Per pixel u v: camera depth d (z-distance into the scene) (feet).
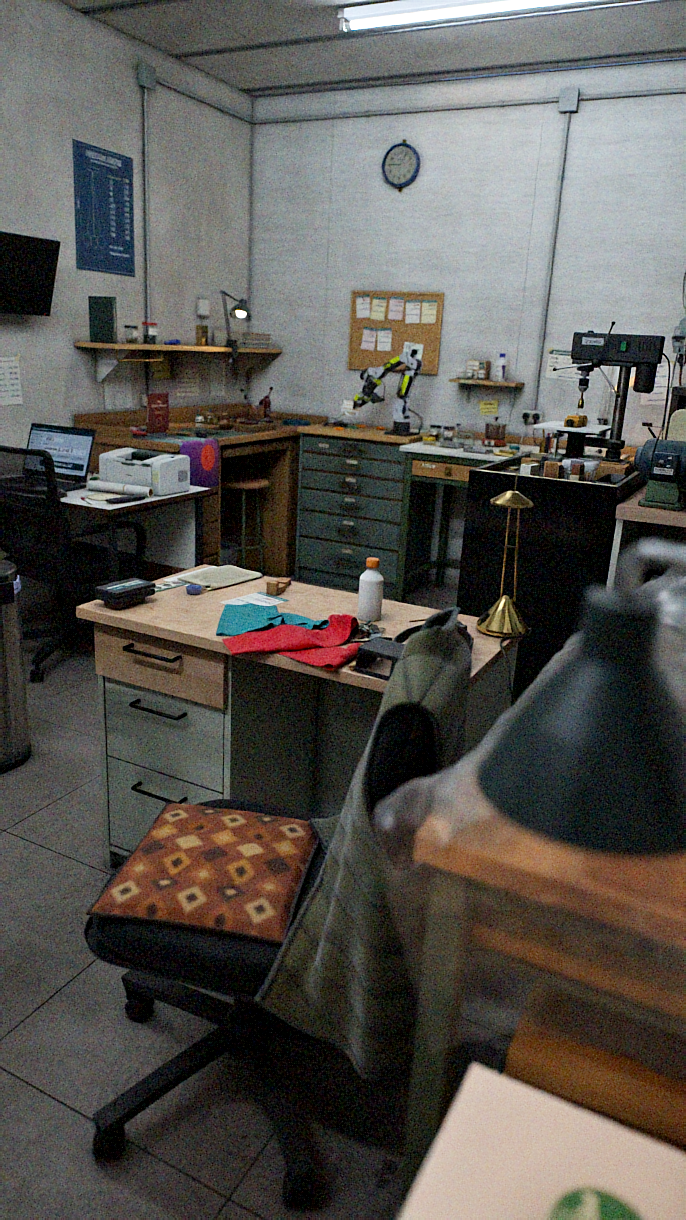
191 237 15.840
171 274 15.541
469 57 13.796
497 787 1.669
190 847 5.098
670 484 7.883
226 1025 5.427
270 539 17.229
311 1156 5.075
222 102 15.914
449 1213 2.091
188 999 5.674
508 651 6.558
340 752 7.935
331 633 6.394
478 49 13.405
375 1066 4.171
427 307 16.069
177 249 15.560
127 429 13.580
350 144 16.030
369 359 16.864
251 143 16.909
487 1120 2.348
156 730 6.977
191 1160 5.011
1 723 9.062
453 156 15.226
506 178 14.906
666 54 13.166
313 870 5.182
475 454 14.051
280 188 16.889
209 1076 5.584
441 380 16.333
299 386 17.767
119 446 13.824
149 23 13.030
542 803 1.580
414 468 14.662
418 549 16.643
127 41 13.613
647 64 13.523
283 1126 4.844
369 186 16.058
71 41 12.661
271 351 17.361
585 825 1.538
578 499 8.214
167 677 6.694
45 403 13.489
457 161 15.216
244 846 5.130
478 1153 2.251
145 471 11.847
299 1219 4.708
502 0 11.164
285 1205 4.731
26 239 11.912
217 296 16.847
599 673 1.598
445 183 15.404
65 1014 6.025
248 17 12.578
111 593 6.701
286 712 7.377
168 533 13.050
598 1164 2.238
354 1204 4.806
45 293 12.611
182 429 15.306
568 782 1.563
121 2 12.248
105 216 13.875
